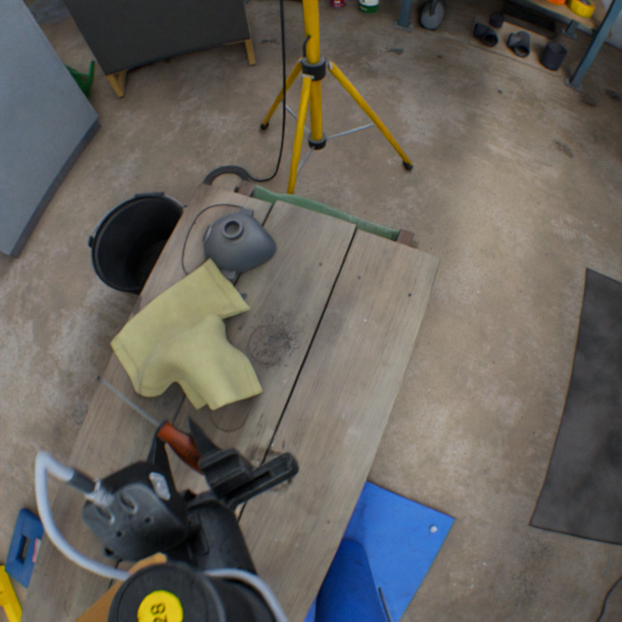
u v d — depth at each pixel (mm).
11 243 1244
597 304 1131
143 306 664
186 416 603
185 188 1347
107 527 173
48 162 1279
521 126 1369
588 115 1387
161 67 1577
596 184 1275
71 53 1706
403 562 936
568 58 1511
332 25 1602
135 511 175
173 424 610
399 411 1081
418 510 980
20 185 1191
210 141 1407
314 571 520
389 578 924
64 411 1126
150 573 151
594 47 1212
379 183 1308
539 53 1513
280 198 785
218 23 1286
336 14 1632
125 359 632
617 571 855
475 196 1276
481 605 882
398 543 955
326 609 579
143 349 635
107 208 1346
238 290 663
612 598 825
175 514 184
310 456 575
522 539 936
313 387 607
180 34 1296
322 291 654
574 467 983
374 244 675
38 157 1221
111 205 1349
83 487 159
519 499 975
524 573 900
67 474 152
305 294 654
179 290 664
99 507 172
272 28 1616
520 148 1335
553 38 1563
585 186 1274
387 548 953
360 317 637
